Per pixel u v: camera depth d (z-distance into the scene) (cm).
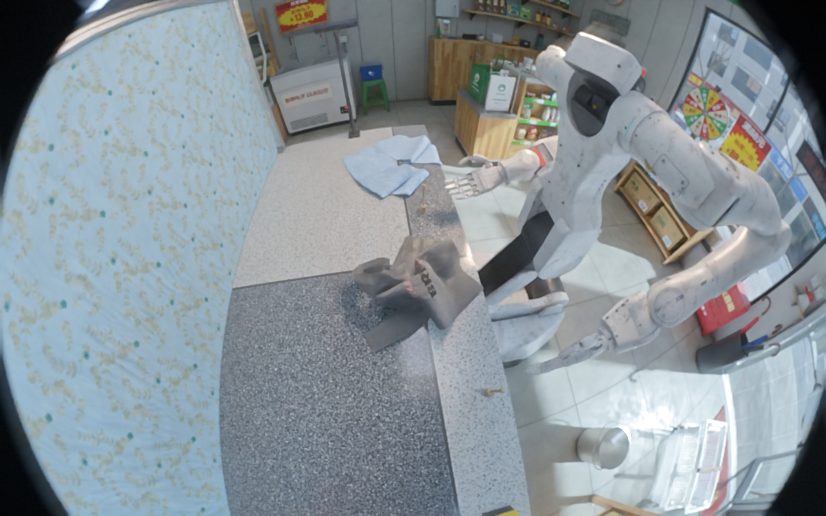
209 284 52.2
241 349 53.7
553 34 198.2
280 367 52.1
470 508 36.1
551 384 114.7
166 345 33.4
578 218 45.9
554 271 64.2
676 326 123.7
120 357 20.2
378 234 71.8
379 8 169.5
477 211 177.1
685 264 147.7
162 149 31.8
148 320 29.5
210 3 24.8
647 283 144.3
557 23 171.8
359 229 72.9
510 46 203.6
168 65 23.7
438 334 56.7
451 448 43.6
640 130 20.6
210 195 53.3
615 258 156.2
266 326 57.3
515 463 40.9
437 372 52.2
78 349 10.8
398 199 79.2
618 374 112.9
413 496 38.1
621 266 152.4
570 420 103.3
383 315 59.2
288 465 40.2
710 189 14.0
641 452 84.2
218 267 57.0
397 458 42.6
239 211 69.4
